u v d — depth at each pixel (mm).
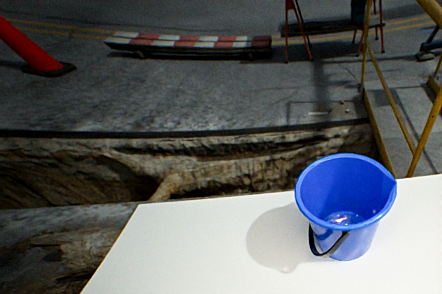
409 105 2648
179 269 712
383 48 3612
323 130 2747
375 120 2343
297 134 2719
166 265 723
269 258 717
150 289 681
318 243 681
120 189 3107
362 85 2727
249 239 764
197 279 689
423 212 797
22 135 2655
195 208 857
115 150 2715
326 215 790
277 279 674
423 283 648
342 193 726
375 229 583
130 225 822
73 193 3068
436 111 1076
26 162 2754
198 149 2747
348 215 792
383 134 2359
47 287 1603
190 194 3105
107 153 2719
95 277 714
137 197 3224
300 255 718
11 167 2788
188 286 678
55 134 2645
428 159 2091
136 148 2718
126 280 702
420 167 2035
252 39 3730
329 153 2832
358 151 2893
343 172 648
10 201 3141
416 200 831
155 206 870
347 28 3440
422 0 1153
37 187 2981
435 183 877
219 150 2759
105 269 727
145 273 711
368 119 2701
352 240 551
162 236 788
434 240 729
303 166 2930
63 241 1447
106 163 2832
